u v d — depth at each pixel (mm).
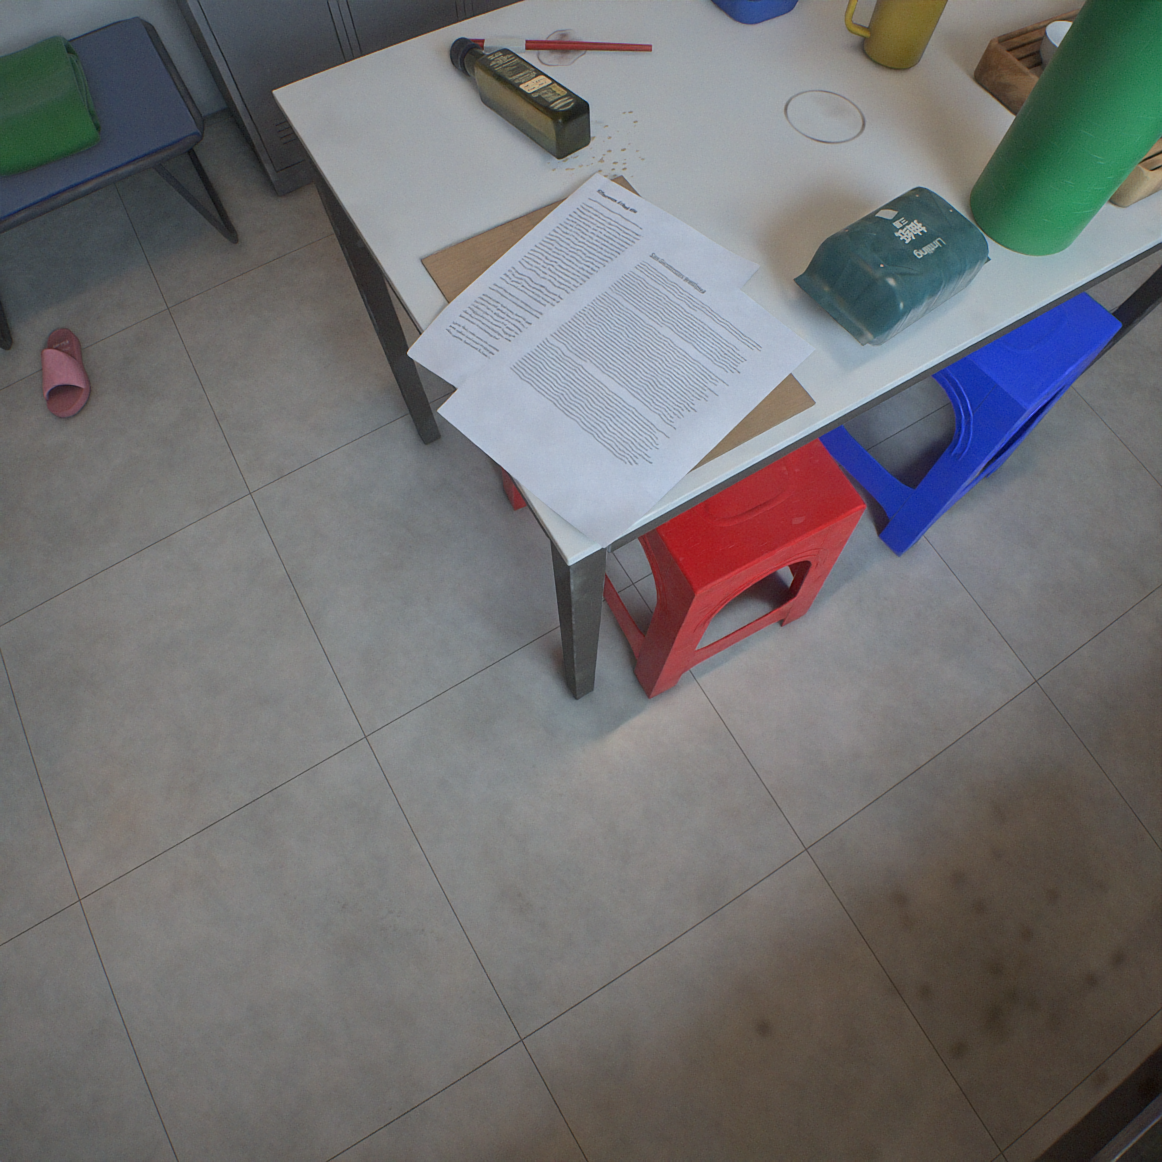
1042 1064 1057
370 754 1205
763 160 689
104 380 1452
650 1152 1013
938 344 615
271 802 1174
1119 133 520
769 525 870
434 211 655
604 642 1280
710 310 613
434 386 1456
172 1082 1026
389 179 670
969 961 1110
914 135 710
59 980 1068
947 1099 1041
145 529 1337
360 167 675
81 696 1225
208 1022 1057
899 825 1182
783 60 746
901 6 683
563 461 560
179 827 1155
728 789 1198
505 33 752
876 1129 1026
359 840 1157
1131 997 1091
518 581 1316
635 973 1099
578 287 619
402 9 1404
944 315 627
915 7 678
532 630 1285
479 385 585
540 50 742
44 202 1238
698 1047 1064
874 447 1430
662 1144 1017
